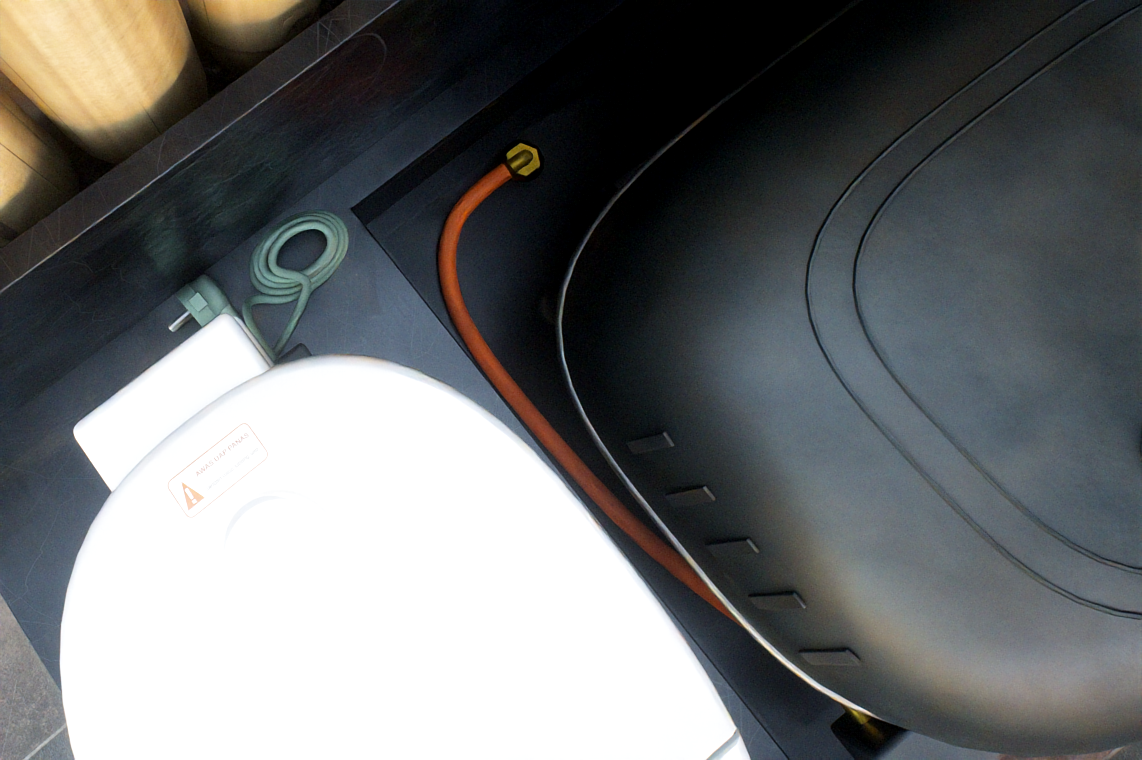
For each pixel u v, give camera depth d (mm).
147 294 698
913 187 580
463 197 903
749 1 957
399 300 755
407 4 517
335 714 470
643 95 940
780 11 954
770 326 578
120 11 399
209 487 494
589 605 478
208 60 581
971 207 573
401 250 914
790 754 822
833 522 568
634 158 928
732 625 842
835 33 685
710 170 634
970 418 552
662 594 848
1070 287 559
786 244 586
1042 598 542
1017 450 548
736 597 653
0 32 378
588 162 928
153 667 477
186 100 544
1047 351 554
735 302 587
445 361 745
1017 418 550
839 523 567
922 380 557
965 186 576
